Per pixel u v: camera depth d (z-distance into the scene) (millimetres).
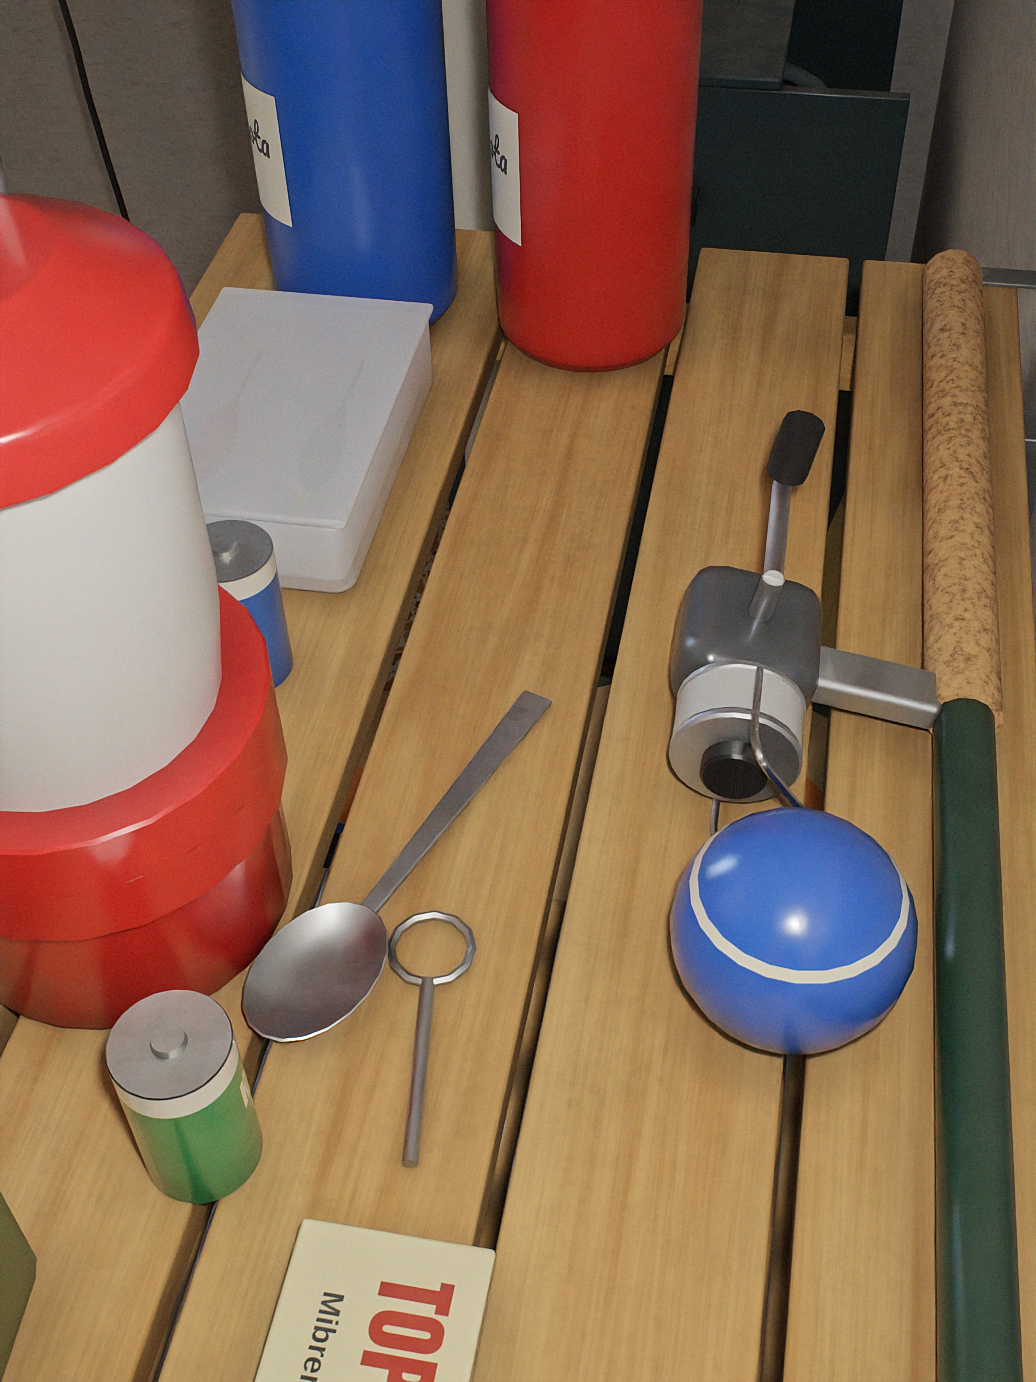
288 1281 416
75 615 383
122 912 445
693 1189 453
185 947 476
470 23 972
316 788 560
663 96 642
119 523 378
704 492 668
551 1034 489
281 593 579
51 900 435
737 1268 436
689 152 677
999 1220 421
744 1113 469
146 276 373
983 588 586
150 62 1846
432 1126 468
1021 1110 467
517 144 661
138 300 366
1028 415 728
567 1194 452
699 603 555
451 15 969
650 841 540
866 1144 461
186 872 448
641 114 641
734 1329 425
